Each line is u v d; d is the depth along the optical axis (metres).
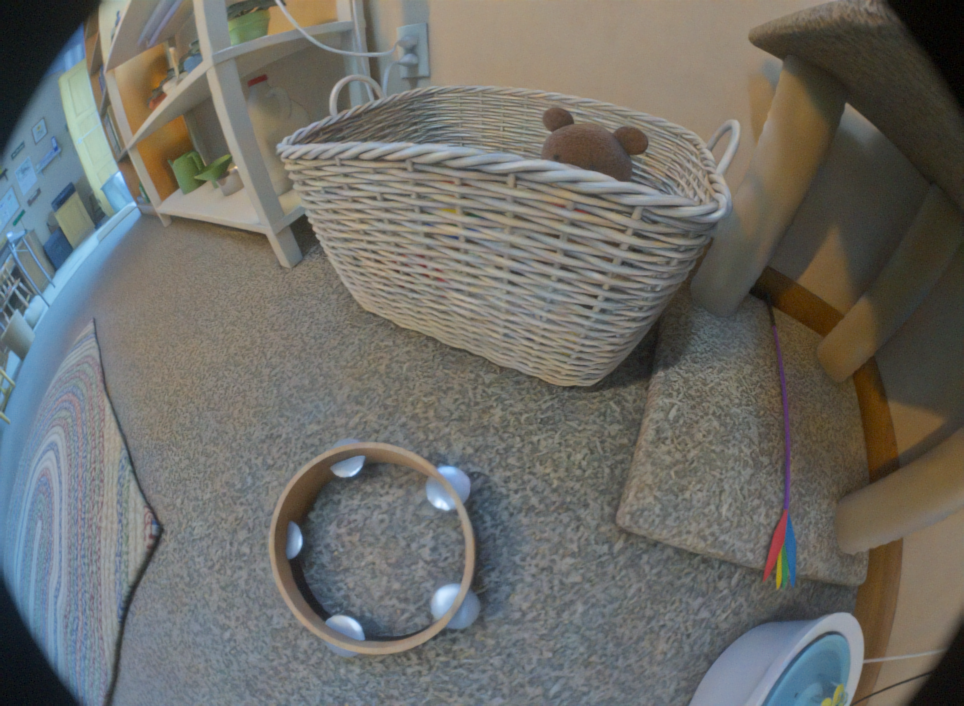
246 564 0.237
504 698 0.185
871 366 0.318
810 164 0.185
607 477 0.313
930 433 0.142
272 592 0.226
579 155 0.301
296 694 0.162
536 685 0.193
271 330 0.423
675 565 0.254
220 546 0.242
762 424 0.305
